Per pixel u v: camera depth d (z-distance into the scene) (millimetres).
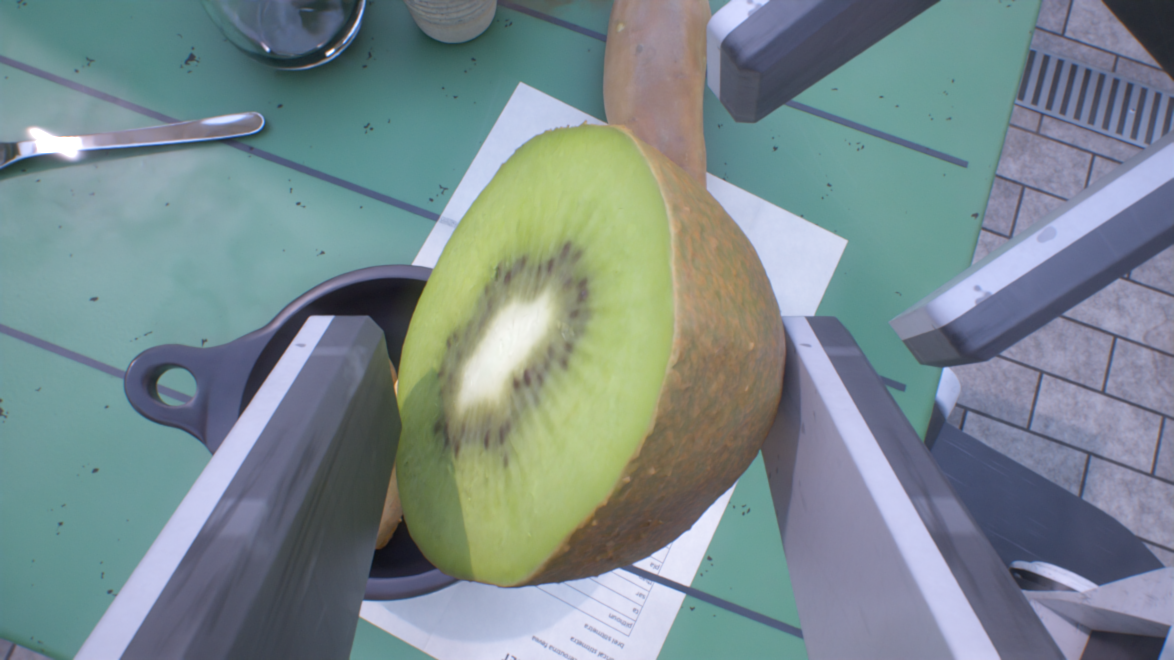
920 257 413
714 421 72
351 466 79
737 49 89
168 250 401
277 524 61
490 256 95
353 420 80
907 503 62
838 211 417
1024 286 80
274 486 64
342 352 84
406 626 364
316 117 419
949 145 428
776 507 94
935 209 419
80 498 373
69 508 371
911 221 417
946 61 439
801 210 417
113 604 53
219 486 64
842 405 75
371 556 87
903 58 439
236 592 55
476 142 419
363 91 423
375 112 421
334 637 74
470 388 92
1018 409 1146
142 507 373
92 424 380
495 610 367
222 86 421
